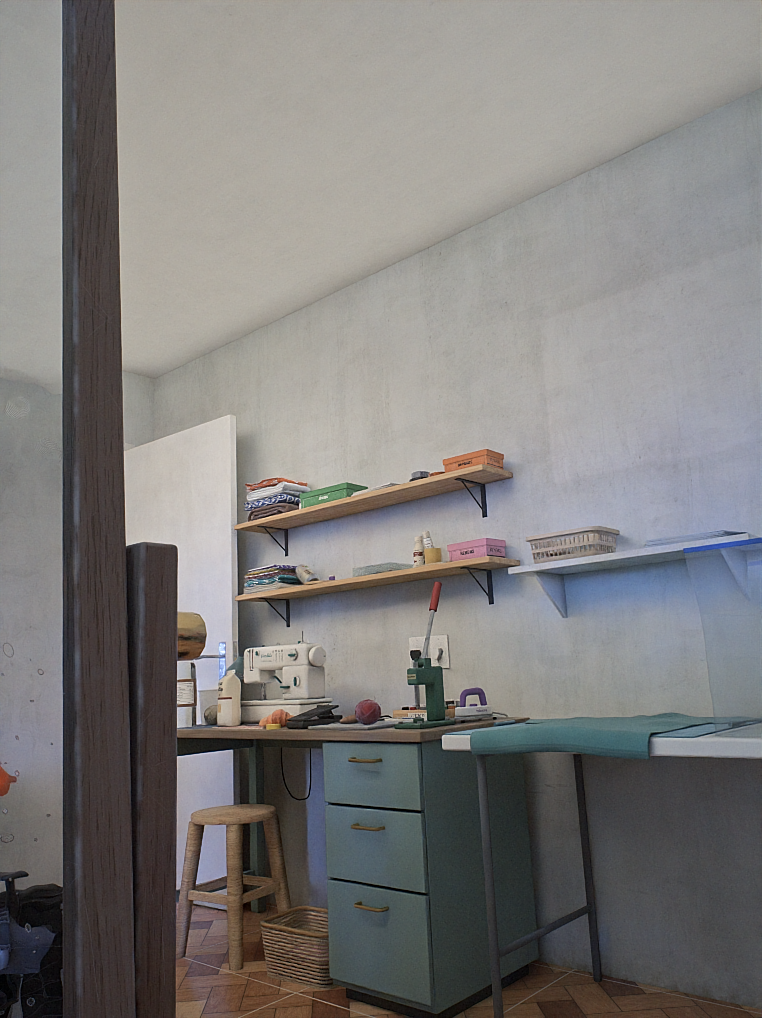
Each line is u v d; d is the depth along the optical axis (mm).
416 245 3230
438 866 2207
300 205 2919
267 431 3784
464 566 2731
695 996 2236
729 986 2190
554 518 2721
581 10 2114
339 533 3387
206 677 3548
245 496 3833
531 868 2529
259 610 3666
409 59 2253
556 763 2607
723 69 2350
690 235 2525
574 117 2524
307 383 3638
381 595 3191
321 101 2399
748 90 2442
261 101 2387
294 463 3630
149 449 4037
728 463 2362
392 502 3153
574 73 2337
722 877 2236
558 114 2507
